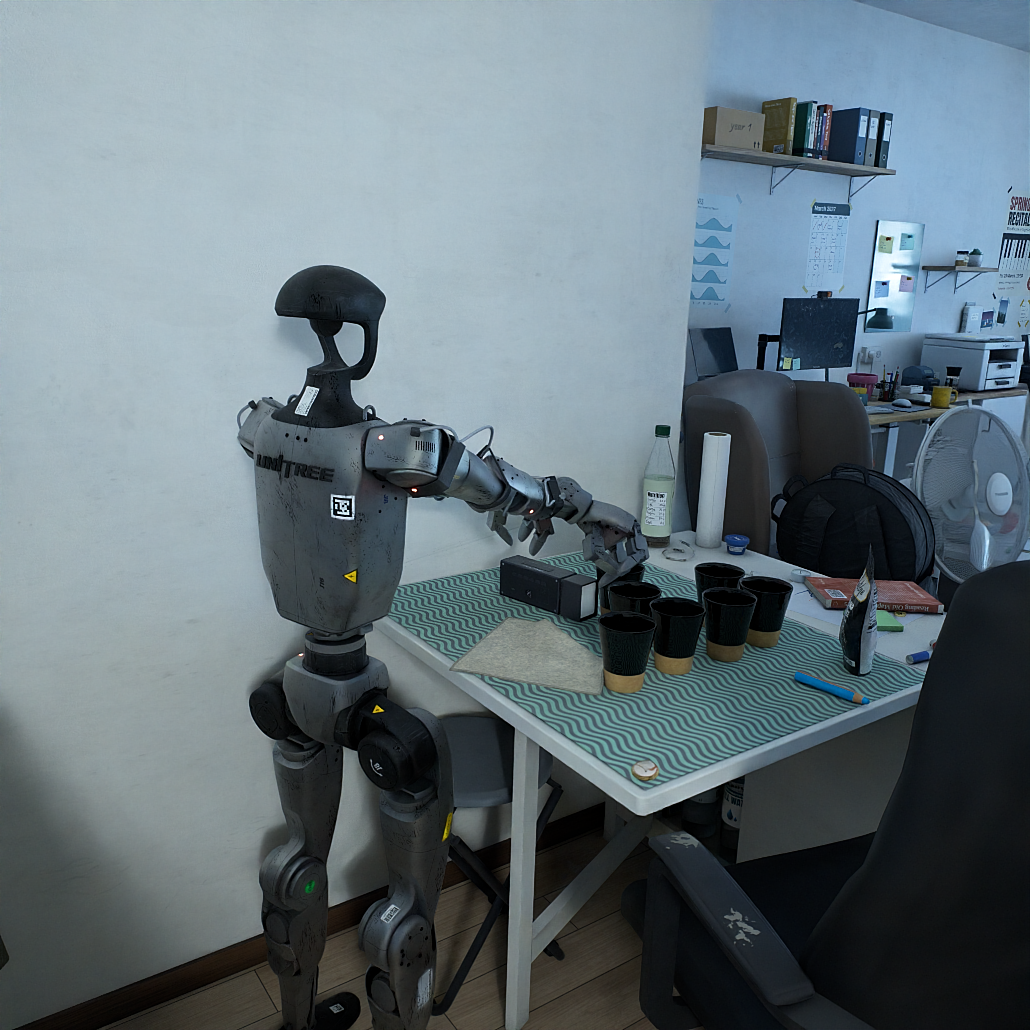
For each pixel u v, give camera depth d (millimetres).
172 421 1491
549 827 2184
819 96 4401
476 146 1687
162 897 1672
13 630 1427
